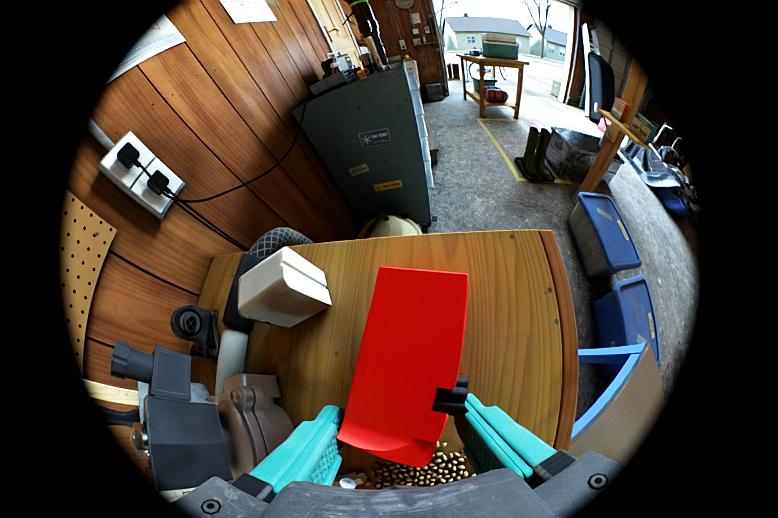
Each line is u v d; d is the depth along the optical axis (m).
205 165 0.264
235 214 0.370
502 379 0.087
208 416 0.051
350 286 0.158
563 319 0.086
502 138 1.445
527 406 0.069
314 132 0.592
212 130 0.256
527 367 0.083
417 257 0.151
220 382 0.110
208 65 0.156
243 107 0.322
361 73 0.399
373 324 0.088
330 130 0.586
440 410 0.063
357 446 0.055
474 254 0.136
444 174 1.412
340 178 0.826
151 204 0.140
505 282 0.117
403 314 0.086
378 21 1.290
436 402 0.063
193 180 0.241
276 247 0.210
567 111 1.418
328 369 0.128
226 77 0.226
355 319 0.142
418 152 0.653
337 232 0.906
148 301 0.145
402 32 1.453
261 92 0.364
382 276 0.099
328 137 0.616
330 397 0.115
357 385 0.075
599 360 0.205
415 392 0.066
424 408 0.061
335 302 0.155
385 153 0.677
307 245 0.202
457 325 0.075
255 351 0.156
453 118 1.891
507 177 1.197
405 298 0.089
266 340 0.159
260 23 0.208
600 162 0.509
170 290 0.198
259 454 0.051
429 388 0.065
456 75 3.047
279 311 0.124
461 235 0.147
